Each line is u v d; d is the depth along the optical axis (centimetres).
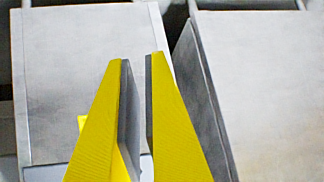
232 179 153.6
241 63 168.9
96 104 10.2
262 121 159.6
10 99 227.4
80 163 8.7
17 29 148.3
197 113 180.4
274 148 155.7
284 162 154.1
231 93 161.9
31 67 143.2
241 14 180.0
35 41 147.8
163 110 9.5
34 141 132.6
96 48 151.7
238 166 149.6
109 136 9.2
